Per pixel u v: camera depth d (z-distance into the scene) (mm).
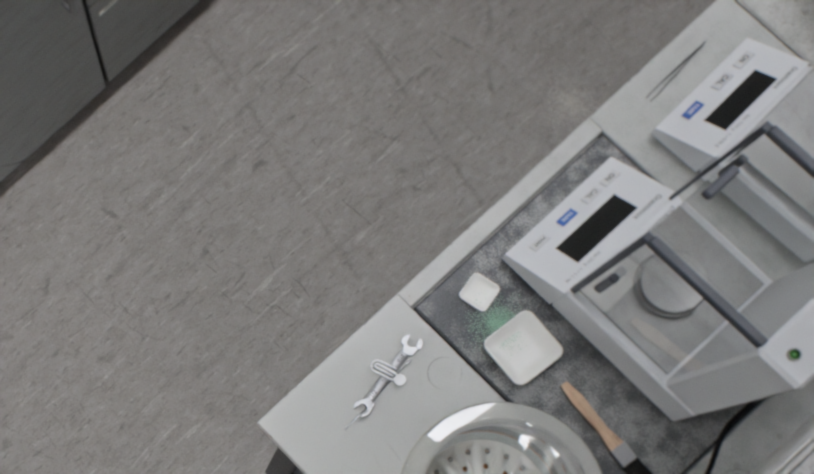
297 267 2379
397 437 1423
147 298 2395
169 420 2357
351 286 2365
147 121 2448
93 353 2389
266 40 2451
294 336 2360
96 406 2373
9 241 2436
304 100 2427
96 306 2402
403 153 2394
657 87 1457
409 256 2364
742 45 1425
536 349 1423
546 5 2413
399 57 2423
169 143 2437
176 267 2399
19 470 2367
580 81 2385
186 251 2402
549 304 1430
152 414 2361
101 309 2400
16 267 2427
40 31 1954
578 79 2386
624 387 1409
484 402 1420
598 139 1455
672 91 1454
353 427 1429
